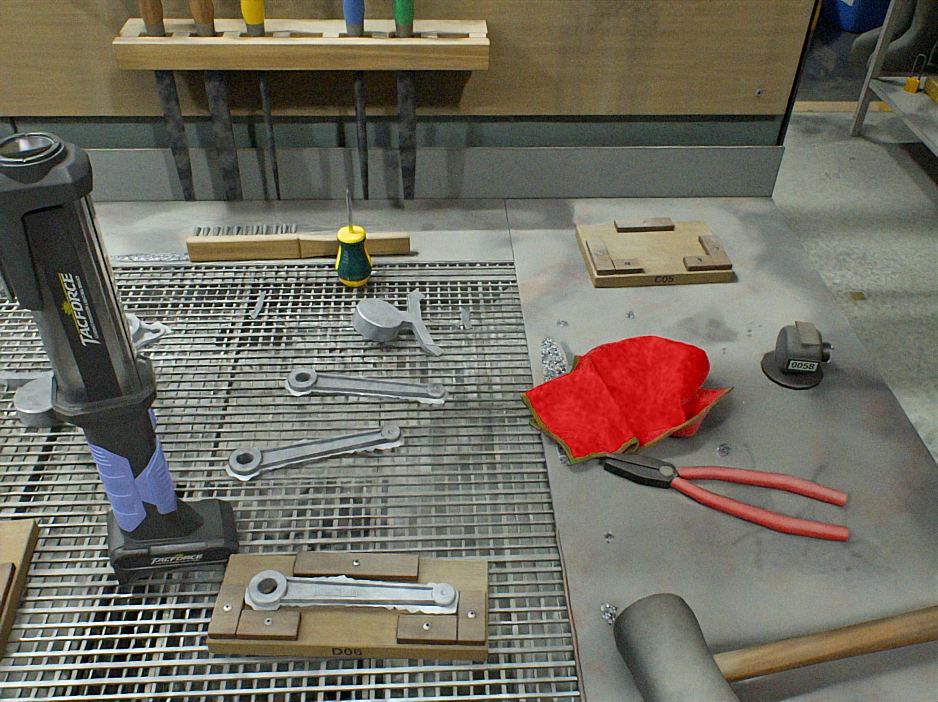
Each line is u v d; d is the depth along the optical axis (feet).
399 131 3.285
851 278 8.231
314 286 3.158
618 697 1.977
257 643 2.006
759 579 2.230
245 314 3.023
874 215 9.124
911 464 2.550
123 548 2.092
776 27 3.273
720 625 2.125
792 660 1.944
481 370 3.150
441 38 3.040
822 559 2.280
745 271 3.292
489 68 3.315
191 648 2.047
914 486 2.485
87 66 3.227
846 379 2.832
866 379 2.834
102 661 3.193
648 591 2.195
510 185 3.628
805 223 8.970
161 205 3.559
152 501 2.049
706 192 3.700
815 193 9.451
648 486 2.462
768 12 3.235
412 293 3.072
